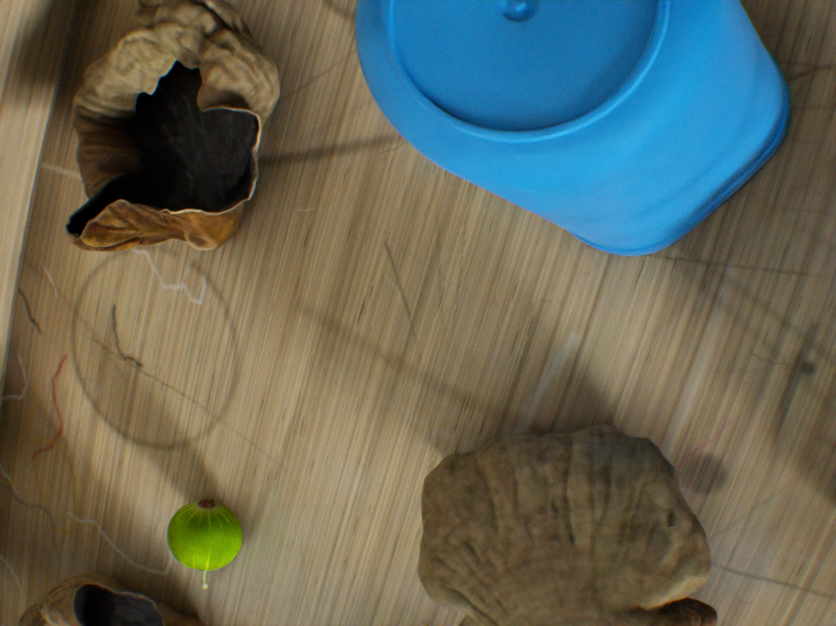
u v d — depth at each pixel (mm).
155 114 245
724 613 201
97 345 265
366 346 229
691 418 199
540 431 214
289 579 247
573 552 178
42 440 280
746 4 183
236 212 227
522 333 213
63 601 251
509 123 107
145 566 268
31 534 288
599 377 207
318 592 244
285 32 228
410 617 234
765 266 189
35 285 273
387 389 228
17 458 286
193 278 248
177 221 220
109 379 264
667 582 172
